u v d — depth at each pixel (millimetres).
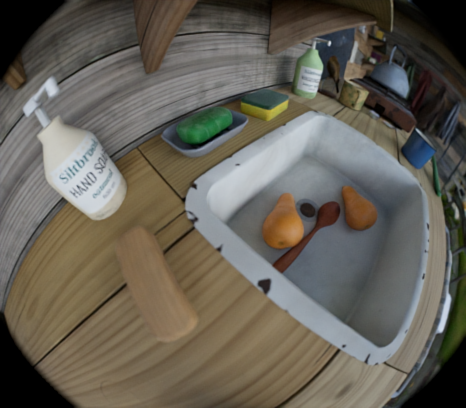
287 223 211
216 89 270
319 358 79
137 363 71
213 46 190
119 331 87
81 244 131
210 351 89
